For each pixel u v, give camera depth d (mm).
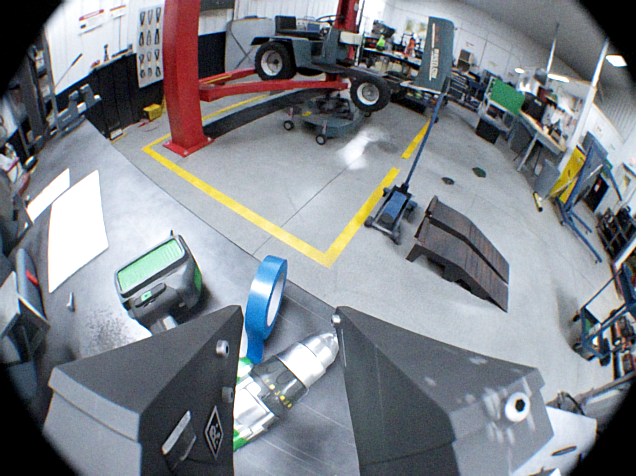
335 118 2487
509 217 2112
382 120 3159
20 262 148
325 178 2003
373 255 1531
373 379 58
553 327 1232
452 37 1500
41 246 244
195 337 58
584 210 3248
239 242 1457
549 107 2966
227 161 2011
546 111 3135
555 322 1265
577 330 1184
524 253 1770
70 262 251
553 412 168
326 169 2095
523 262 1687
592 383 717
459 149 3021
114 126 2104
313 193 1853
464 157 2864
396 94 2590
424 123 3458
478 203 2154
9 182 321
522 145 3678
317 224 1644
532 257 1753
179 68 1469
